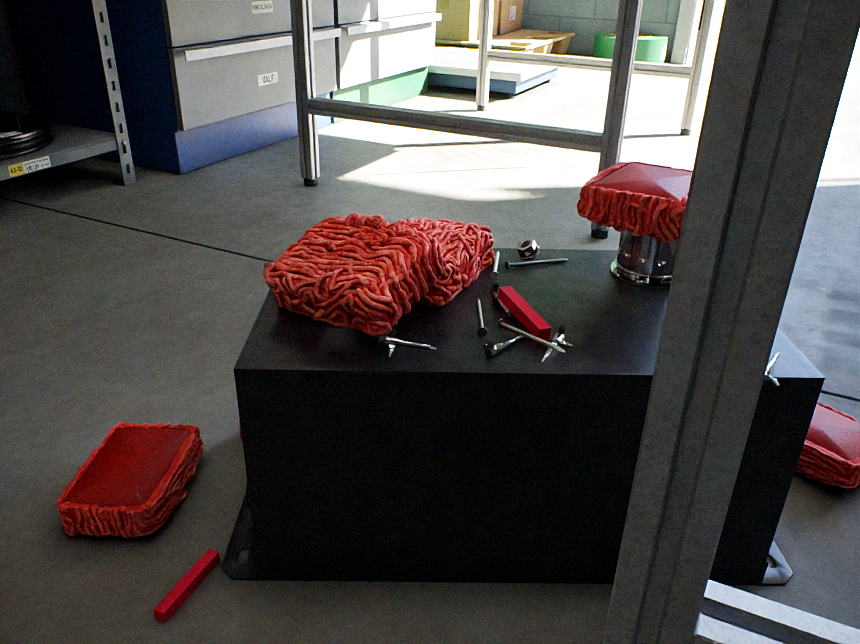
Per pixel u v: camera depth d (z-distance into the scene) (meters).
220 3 1.864
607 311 0.706
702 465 0.349
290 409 0.615
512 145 2.282
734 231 0.308
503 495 0.660
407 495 0.659
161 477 0.768
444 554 0.693
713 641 0.391
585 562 0.699
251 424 0.621
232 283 1.317
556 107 2.843
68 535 0.754
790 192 0.283
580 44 4.243
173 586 0.698
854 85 3.493
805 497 0.833
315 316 0.652
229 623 0.662
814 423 0.882
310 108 1.753
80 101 1.971
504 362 0.615
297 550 0.689
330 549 0.689
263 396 0.608
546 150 2.235
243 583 0.703
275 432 0.625
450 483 0.653
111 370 1.044
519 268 0.795
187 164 1.928
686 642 0.399
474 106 2.824
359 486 0.654
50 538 0.750
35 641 0.640
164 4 1.716
